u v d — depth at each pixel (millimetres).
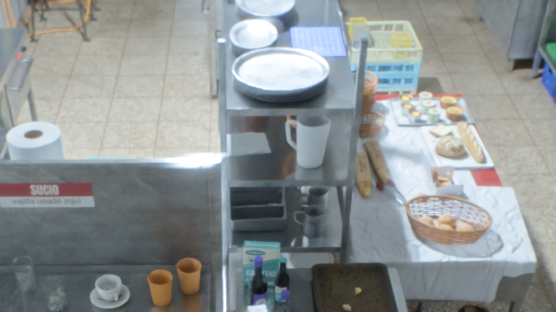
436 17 7844
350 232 3768
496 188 4031
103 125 6294
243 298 3416
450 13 7916
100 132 6213
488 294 3698
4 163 2532
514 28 6659
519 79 6851
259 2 3784
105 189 2602
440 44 7381
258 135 3608
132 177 2573
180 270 2716
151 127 6268
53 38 7515
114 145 6068
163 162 2533
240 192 3879
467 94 6653
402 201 3965
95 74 6955
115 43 7427
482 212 3875
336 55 3472
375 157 4181
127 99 6612
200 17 7868
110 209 2652
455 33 7562
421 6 8051
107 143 6090
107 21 7805
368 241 3726
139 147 6044
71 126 6284
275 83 3173
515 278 3683
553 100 6552
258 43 3458
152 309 2668
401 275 3660
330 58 3456
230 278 3975
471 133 4322
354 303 3385
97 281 2671
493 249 3662
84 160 2542
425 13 7919
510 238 3717
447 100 4648
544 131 6197
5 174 2563
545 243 5141
